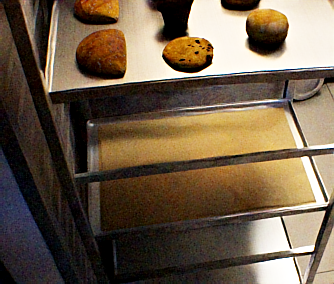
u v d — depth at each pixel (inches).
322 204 49.04
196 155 52.22
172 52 34.61
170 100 58.05
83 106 52.18
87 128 52.71
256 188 50.21
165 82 32.42
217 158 41.11
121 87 31.89
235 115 56.27
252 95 60.31
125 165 50.70
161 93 56.87
